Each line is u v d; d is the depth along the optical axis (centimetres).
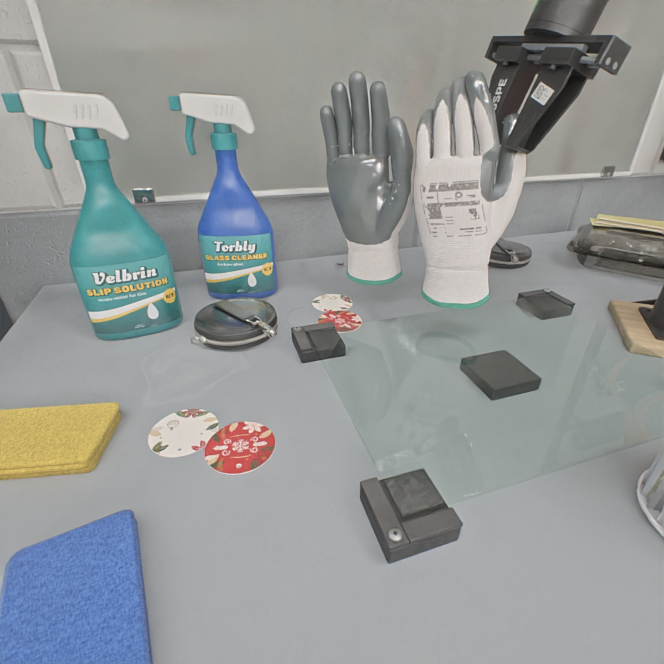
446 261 44.5
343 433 36.2
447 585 25.0
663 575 25.7
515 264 70.9
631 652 22.1
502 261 70.8
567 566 26.1
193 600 24.1
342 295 61.4
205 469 32.5
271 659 21.6
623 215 98.1
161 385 41.9
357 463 33.3
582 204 92.2
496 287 65.0
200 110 48.0
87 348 47.9
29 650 20.3
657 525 27.9
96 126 39.9
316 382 42.7
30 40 50.1
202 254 56.4
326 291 62.9
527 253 71.8
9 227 58.9
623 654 22.0
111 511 29.2
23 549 24.8
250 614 23.5
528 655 21.9
